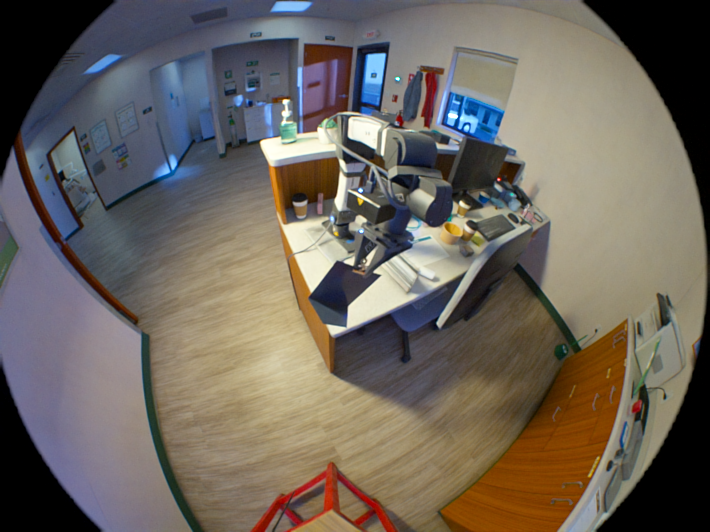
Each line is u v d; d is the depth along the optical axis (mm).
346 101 3466
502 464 621
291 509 588
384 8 1264
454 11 774
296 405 1023
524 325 1427
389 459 842
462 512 422
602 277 880
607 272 821
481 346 1312
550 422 619
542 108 879
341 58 2620
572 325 1242
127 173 2162
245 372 1106
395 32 1607
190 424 810
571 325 1254
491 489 473
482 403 1037
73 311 383
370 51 2308
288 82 3182
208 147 3851
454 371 1196
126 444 362
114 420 387
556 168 1059
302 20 1692
